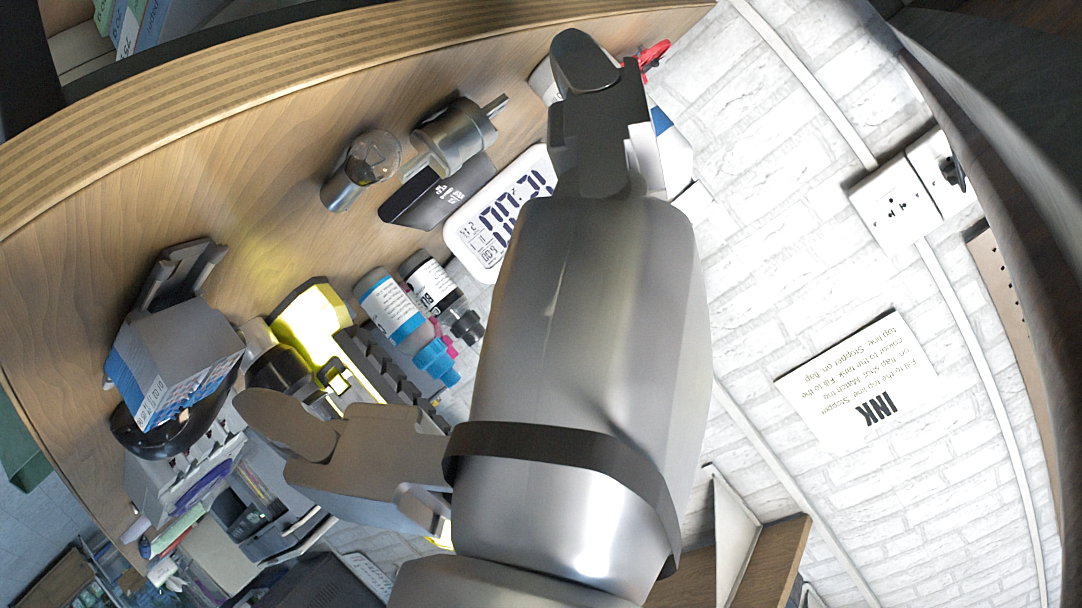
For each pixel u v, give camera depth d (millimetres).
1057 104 51
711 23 570
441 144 273
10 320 112
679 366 116
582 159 136
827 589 864
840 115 537
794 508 822
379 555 1722
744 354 750
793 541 768
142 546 659
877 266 599
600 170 132
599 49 168
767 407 768
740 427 795
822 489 779
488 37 247
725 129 625
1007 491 596
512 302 116
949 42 143
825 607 875
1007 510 604
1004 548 626
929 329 592
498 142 444
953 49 131
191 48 191
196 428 269
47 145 104
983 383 571
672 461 116
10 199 92
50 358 150
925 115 488
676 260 119
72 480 252
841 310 649
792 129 583
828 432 729
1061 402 56
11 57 126
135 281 175
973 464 619
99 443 257
